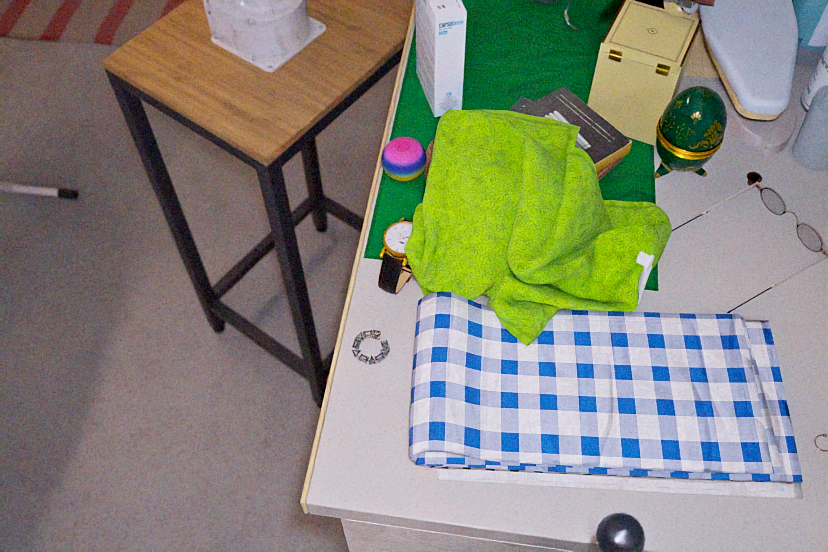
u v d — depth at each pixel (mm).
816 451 753
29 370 1833
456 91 979
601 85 940
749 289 857
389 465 753
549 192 789
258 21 1160
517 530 717
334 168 2165
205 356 1848
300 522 1630
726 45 900
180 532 1621
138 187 2138
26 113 2304
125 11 2548
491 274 803
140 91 1218
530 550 750
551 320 797
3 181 2159
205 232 2050
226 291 1809
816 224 905
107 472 1694
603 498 732
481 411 738
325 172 2158
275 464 1700
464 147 819
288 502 1653
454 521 722
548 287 806
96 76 2387
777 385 756
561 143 865
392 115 1011
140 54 1236
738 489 728
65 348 1865
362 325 839
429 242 793
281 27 1178
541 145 819
